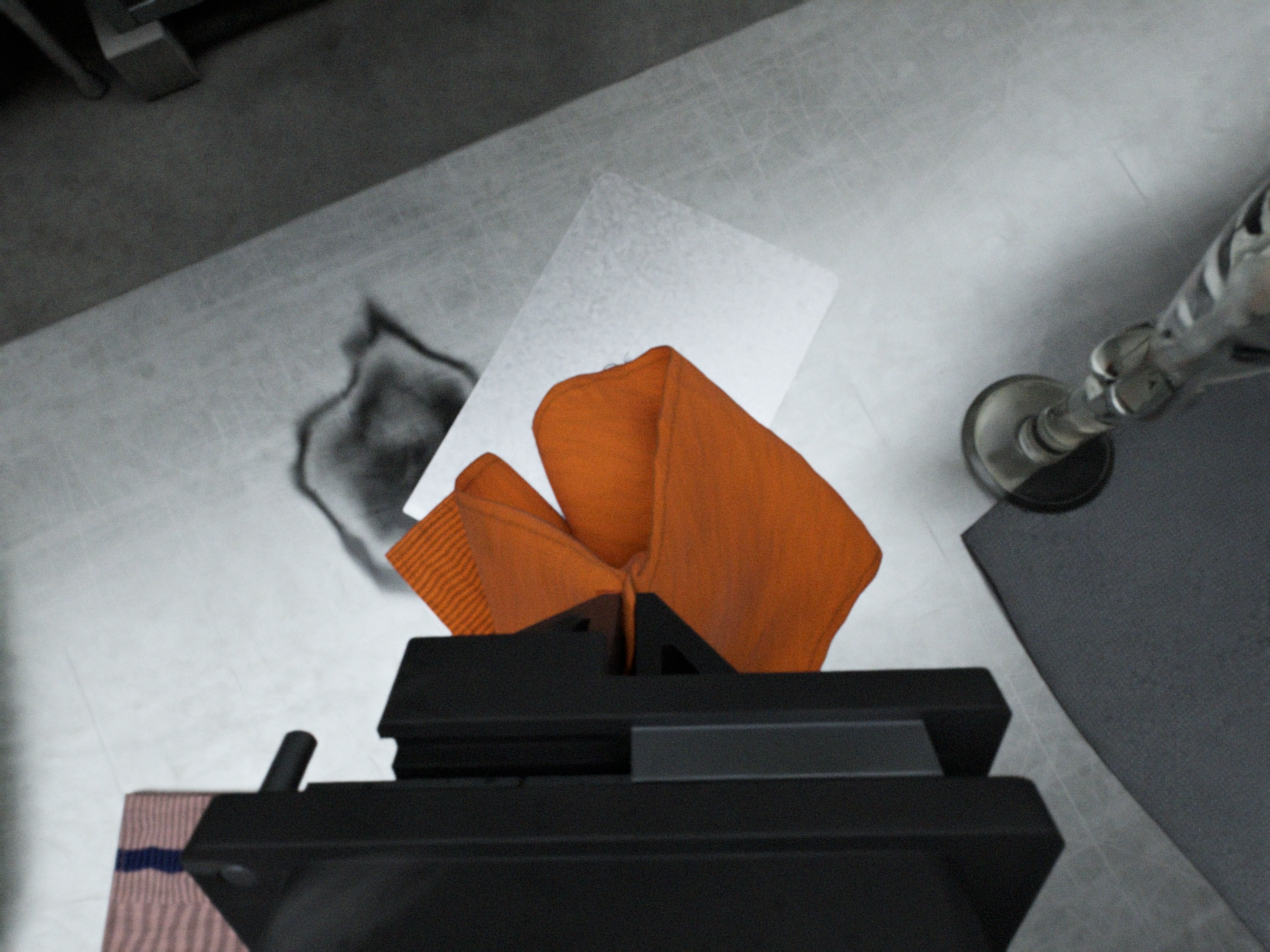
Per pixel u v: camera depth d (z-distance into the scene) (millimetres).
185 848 84
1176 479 242
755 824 82
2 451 247
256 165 1178
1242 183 267
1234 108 274
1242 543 237
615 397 239
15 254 1146
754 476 217
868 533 233
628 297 257
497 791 87
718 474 207
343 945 77
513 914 79
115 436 248
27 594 237
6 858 220
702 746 94
